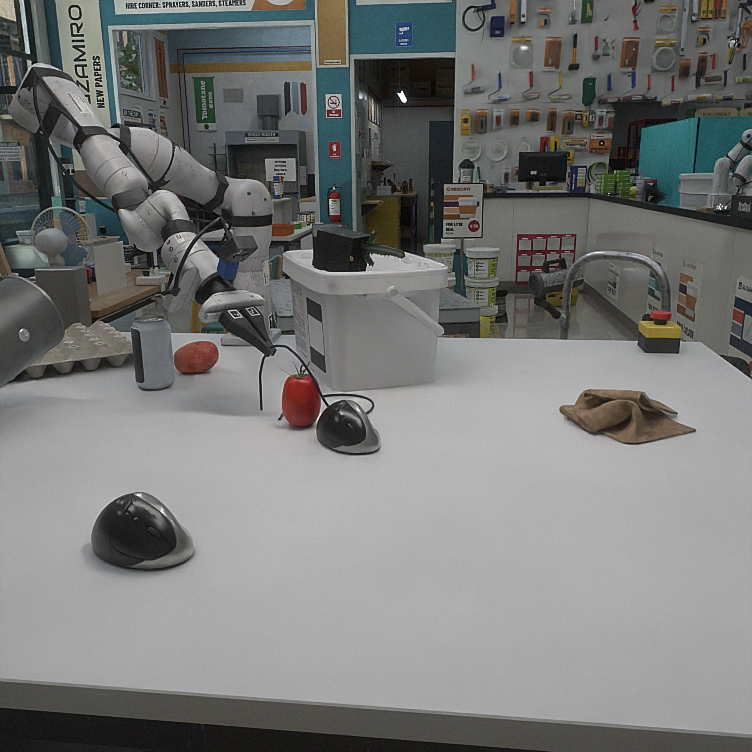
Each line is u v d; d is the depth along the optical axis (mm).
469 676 551
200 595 660
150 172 1398
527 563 708
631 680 546
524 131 9138
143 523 702
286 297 2963
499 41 8890
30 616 631
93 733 569
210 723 541
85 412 1163
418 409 1163
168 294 1111
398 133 13411
